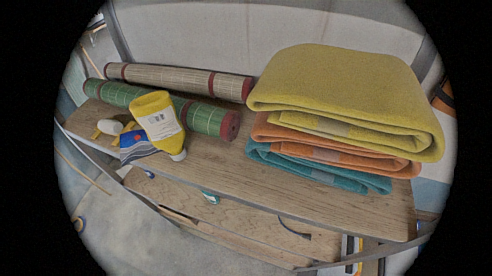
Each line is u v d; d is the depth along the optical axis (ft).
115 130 1.449
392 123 0.710
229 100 1.781
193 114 1.332
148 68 1.804
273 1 1.346
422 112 0.697
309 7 1.299
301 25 1.421
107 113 1.713
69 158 4.891
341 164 1.025
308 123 0.869
